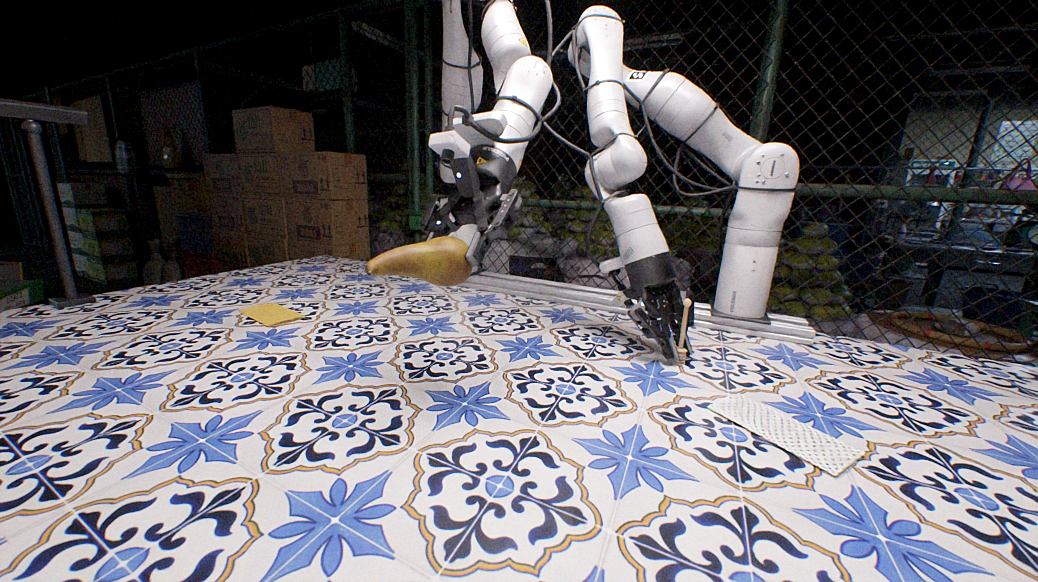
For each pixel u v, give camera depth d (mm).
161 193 3664
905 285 3305
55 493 336
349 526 316
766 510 343
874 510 345
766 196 703
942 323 1581
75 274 4422
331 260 1350
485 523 323
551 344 694
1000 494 366
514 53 619
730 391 548
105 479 354
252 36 2648
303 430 435
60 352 601
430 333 727
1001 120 6083
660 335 610
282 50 10805
